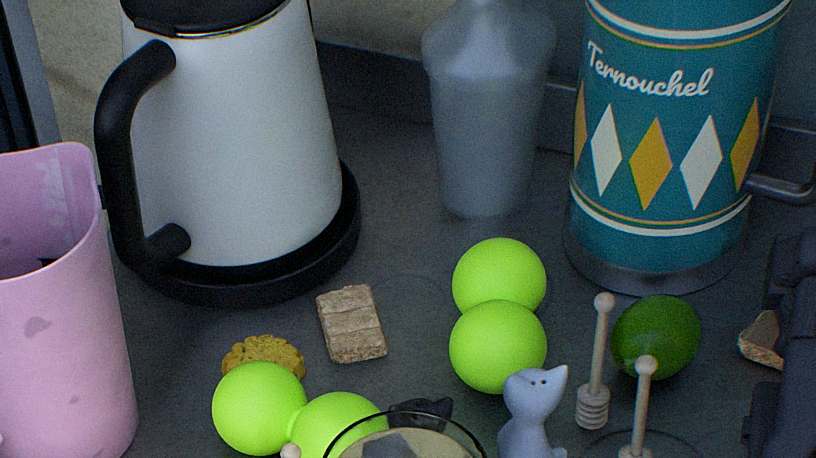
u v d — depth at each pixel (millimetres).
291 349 1056
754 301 1051
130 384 1008
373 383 1043
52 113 1539
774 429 727
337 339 1053
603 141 992
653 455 973
